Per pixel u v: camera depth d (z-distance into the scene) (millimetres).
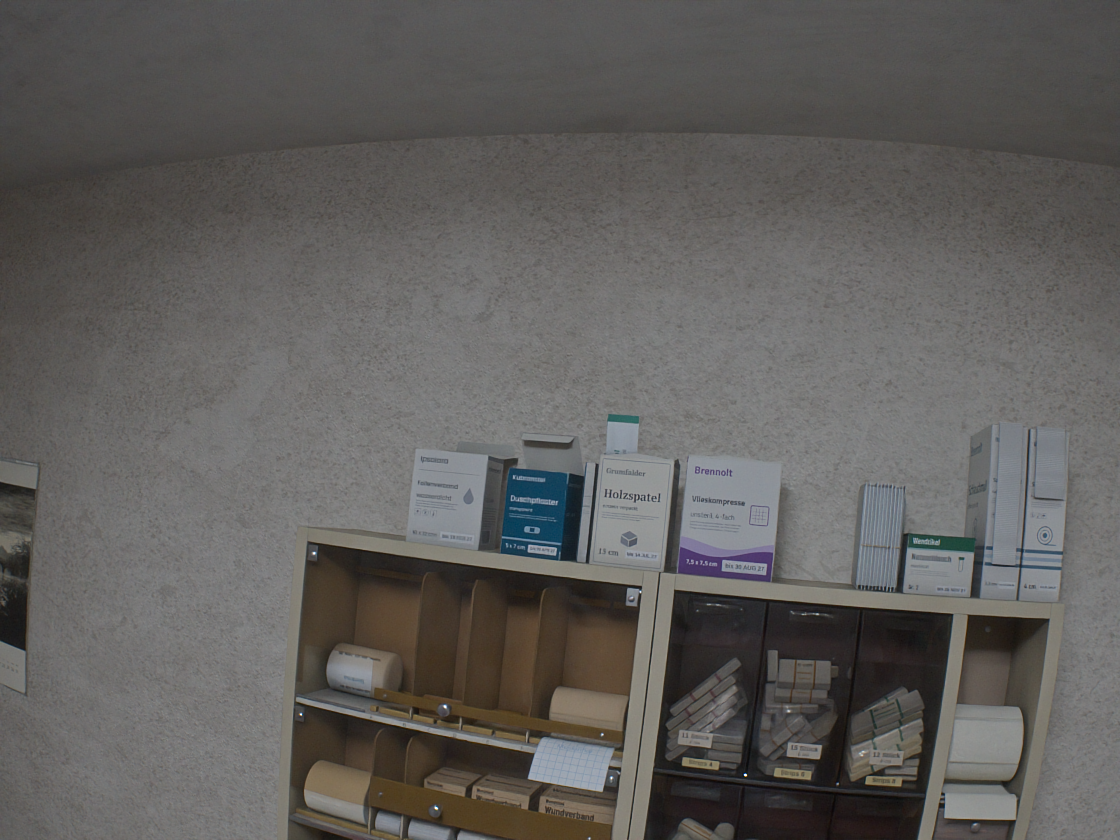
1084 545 1072
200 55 1146
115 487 1528
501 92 1239
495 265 1367
